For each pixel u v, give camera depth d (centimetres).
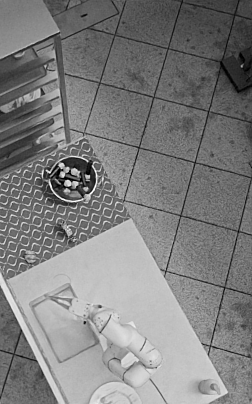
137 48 383.4
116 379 252.3
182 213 359.4
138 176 364.5
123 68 380.4
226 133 370.5
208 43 384.1
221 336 343.2
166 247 354.7
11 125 274.1
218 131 370.8
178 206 360.3
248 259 353.1
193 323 344.9
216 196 361.6
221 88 377.2
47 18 212.8
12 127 274.1
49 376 178.6
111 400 247.3
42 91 277.0
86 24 387.2
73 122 372.3
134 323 257.4
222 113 373.5
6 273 261.9
